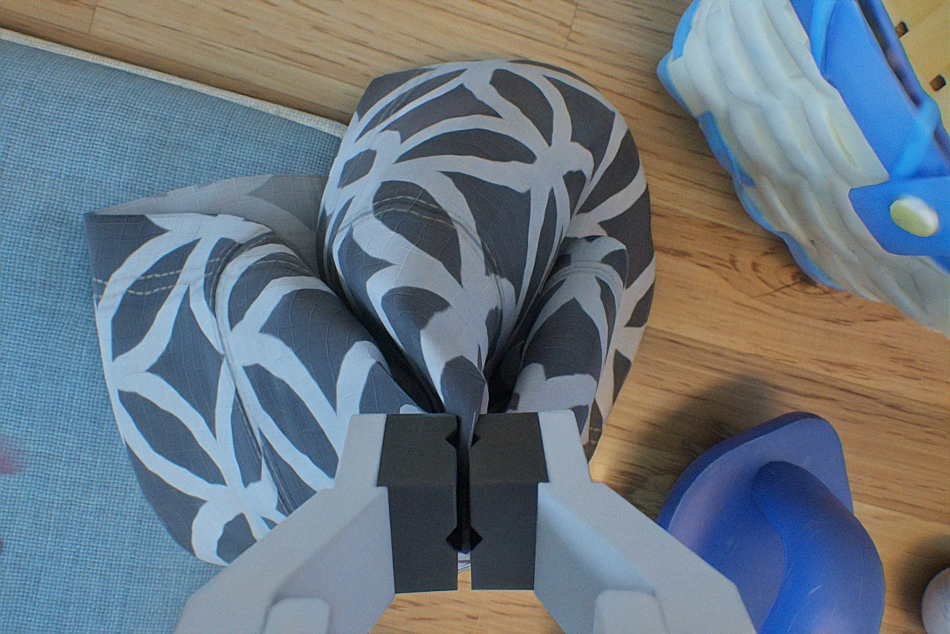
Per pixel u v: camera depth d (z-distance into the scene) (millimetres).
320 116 245
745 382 267
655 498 266
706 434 266
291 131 225
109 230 195
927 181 140
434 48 248
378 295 122
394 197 148
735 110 208
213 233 185
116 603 211
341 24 244
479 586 95
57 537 207
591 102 218
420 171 157
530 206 170
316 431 137
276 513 172
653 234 260
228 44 241
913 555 278
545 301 182
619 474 264
